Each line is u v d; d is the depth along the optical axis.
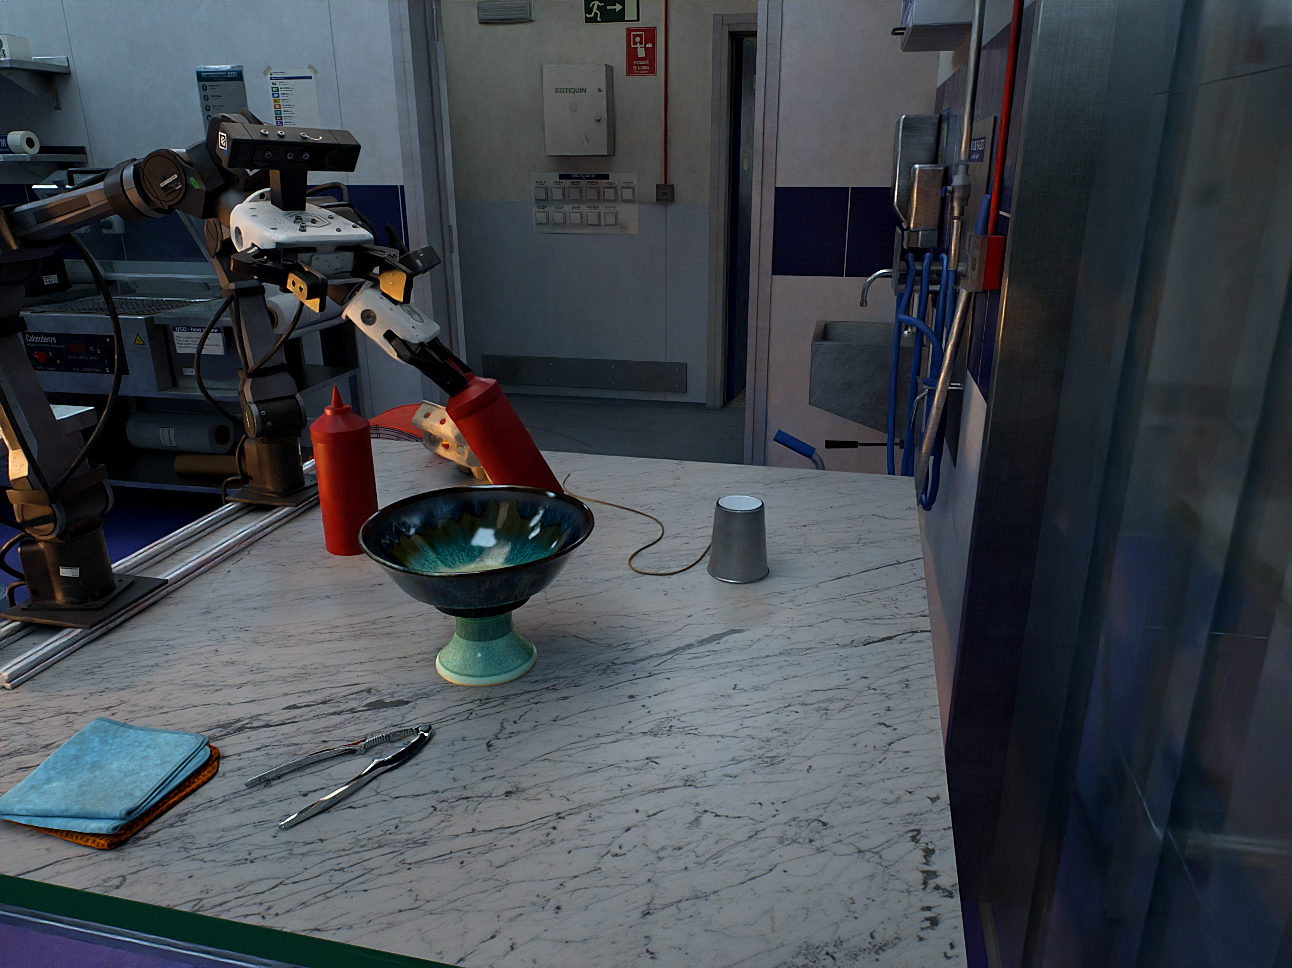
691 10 4.817
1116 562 1.748
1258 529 1.675
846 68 3.229
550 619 1.116
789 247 3.467
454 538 1.050
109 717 0.921
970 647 1.667
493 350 5.669
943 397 1.812
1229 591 1.722
